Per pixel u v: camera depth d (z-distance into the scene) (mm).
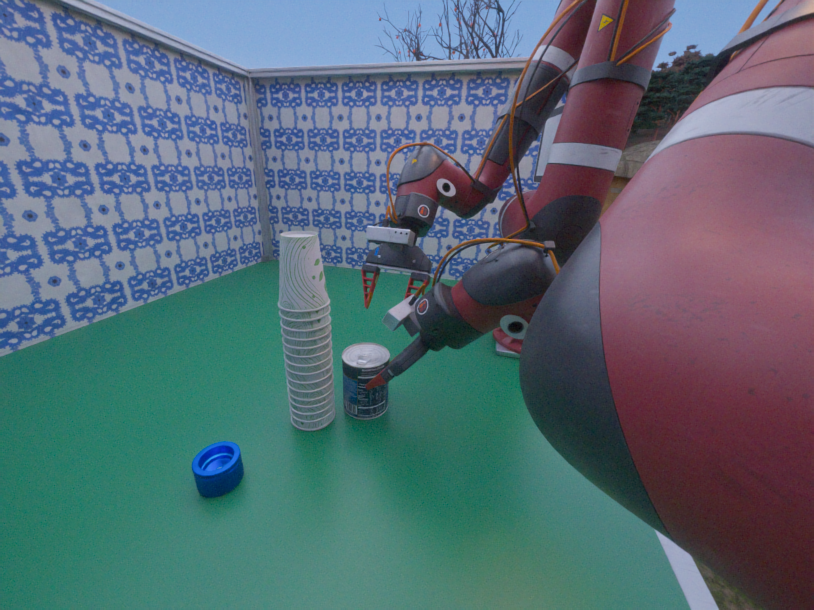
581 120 495
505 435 575
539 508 450
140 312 993
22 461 490
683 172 168
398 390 683
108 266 937
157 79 1000
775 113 158
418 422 597
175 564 371
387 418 604
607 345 138
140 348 800
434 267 1424
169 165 1073
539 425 178
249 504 440
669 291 131
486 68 1100
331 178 1404
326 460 512
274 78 1319
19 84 718
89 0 792
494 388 702
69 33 787
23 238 757
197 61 1120
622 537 418
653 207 166
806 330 100
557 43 595
